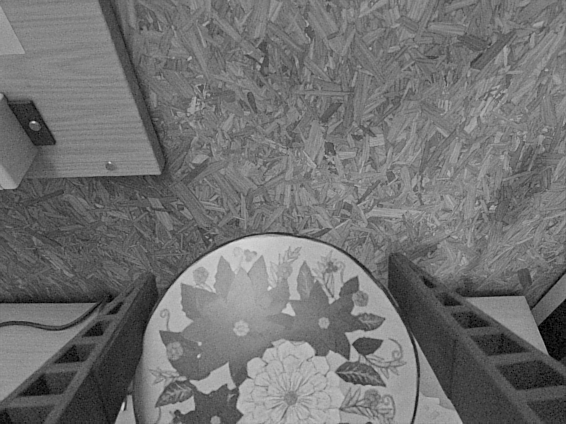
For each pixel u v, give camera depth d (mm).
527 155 348
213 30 265
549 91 299
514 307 508
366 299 145
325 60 282
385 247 454
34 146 312
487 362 95
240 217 414
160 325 142
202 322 142
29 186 379
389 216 412
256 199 393
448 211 406
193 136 334
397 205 399
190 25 263
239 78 293
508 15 256
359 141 337
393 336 142
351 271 148
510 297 517
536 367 96
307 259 149
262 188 381
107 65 265
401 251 460
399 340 141
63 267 488
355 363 139
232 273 147
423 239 442
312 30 265
